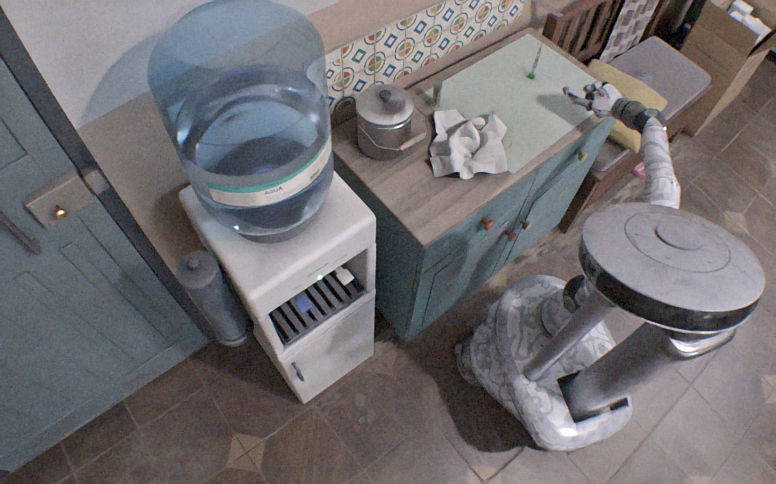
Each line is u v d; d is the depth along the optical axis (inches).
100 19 30.61
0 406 51.13
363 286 51.52
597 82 46.03
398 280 58.31
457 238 51.14
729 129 98.25
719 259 25.35
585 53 74.86
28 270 41.82
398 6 48.51
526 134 53.05
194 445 65.15
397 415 68.08
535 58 55.37
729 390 69.17
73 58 31.22
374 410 68.41
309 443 65.87
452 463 64.69
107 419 66.36
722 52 80.81
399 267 55.66
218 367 71.09
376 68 52.91
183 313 63.34
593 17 77.81
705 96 88.63
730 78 82.19
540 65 59.10
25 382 51.50
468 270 62.75
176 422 66.70
